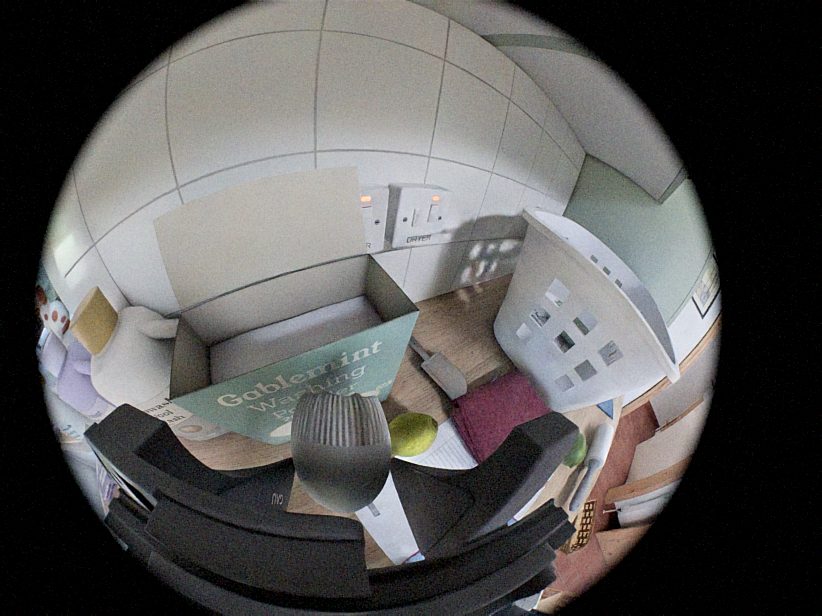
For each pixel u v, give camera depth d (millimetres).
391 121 155
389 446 112
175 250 102
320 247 166
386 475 103
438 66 100
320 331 188
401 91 126
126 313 94
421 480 70
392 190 214
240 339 169
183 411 143
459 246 371
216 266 127
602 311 147
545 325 250
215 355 156
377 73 102
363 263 195
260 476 56
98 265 68
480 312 452
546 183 325
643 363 92
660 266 166
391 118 152
